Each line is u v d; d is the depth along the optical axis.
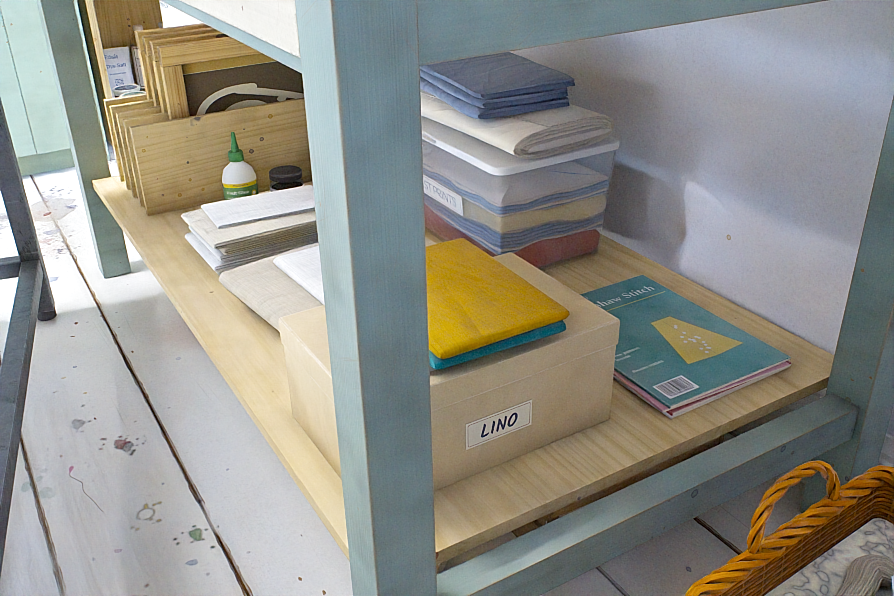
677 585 1.116
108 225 1.886
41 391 1.542
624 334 1.191
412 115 0.579
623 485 1.152
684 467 0.997
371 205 0.591
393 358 0.656
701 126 1.318
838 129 1.117
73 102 1.750
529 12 0.606
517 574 0.863
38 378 1.580
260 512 1.253
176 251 1.506
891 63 1.033
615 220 1.552
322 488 0.951
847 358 1.088
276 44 0.623
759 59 1.194
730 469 0.992
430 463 0.722
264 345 1.221
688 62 1.307
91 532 1.225
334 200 0.599
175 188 1.654
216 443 1.398
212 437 1.412
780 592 0.873
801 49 1.133
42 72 2.402
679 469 0.994
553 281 1.068
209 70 1.639
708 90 1.288
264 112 1.683
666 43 1.335
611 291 1.302
